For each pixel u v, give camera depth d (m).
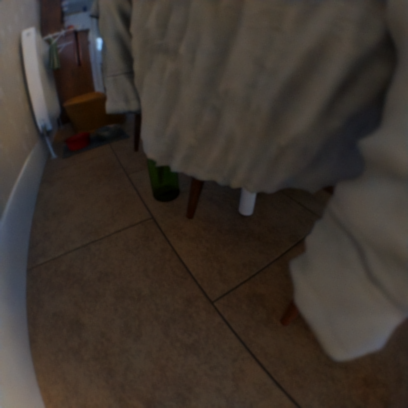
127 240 0.465
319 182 0.176
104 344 0.274
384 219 0.064
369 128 0.115
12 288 0.275
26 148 0.634
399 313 0.062
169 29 0.136
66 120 1.533
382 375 0.195
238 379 0.242
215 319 0.323
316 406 0.189
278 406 0.201
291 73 0.100
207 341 0.292
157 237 0.475
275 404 0.205
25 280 0.344
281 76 0.107
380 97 0.084
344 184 0.091
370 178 0.076
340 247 0.090
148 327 0.307
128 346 0.277
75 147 0.928
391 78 0.068
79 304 0.326
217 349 0.282
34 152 0.706
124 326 0.305
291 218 0.529
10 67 0.434
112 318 0.314
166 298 0.354
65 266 0.393
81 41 1.183
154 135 0.226
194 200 0.482
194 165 0.237
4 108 0.420
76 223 0.506
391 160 0.059
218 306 0.343
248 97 0.138
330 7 0.060
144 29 0.149
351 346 0.077
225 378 0.244
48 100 0.849
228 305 0.344
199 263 0.419
